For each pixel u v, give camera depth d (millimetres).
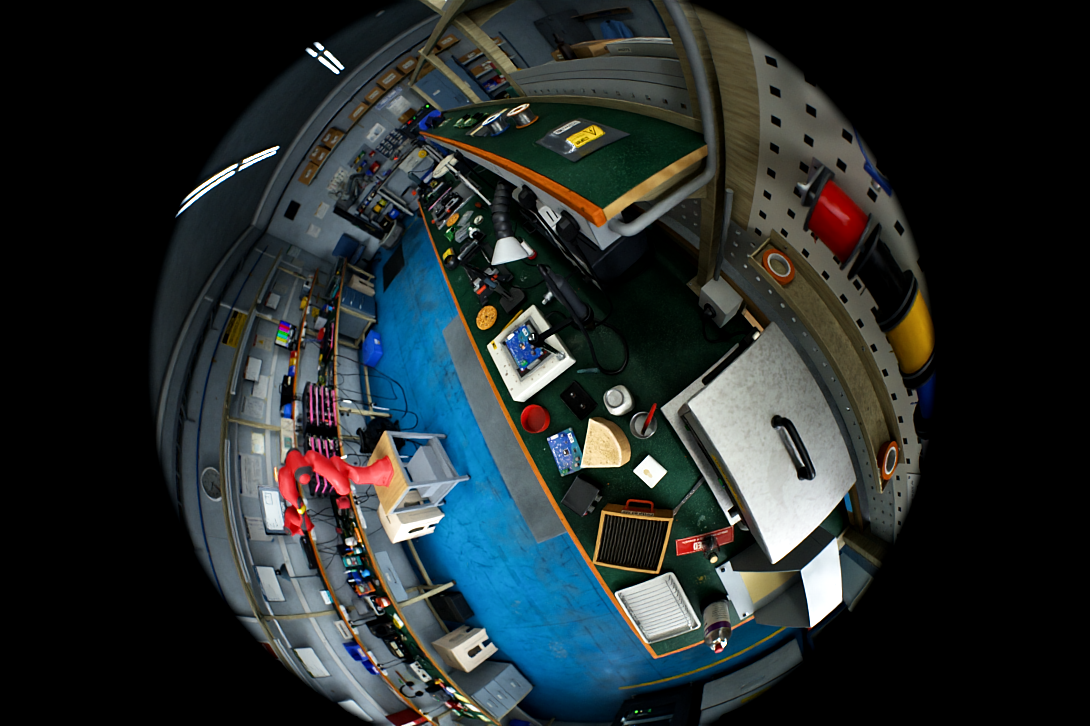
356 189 2589
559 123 301
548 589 1237
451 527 1702
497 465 1620
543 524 1377
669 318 579
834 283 136
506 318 824
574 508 551
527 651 1109
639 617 388
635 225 252
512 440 1608
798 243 167
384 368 2627
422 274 2657
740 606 277
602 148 239
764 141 104
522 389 663
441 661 1056
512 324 726
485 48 248
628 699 512
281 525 924
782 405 192
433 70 1439
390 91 1584
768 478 182
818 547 145
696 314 546
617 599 457
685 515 456
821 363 270
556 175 262
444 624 1420
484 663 1106
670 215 508
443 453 1704
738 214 245
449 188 1338
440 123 840
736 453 211
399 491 1241
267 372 1626
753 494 187
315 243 2975
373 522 1894
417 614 1416
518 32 1279
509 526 1480
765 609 216
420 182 1029
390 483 1299
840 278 122
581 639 1004
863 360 121
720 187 250
